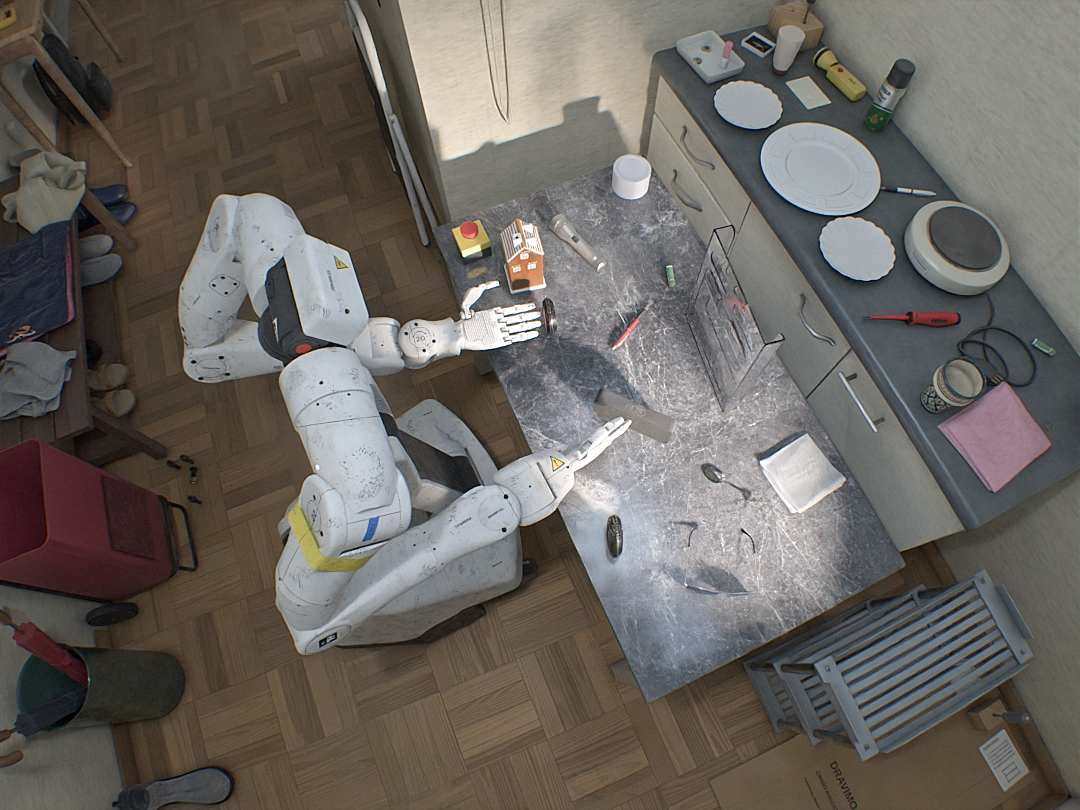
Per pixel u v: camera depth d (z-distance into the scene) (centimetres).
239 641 180.7
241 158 254.2
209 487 199.2
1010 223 119.5
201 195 246.9
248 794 164.3
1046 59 97.8
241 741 169.8
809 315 134.3
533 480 98.3
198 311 90.8
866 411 127.0
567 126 167.8
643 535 118.1
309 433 69.2
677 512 119.7
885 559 115.6
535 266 132.1
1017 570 152.0
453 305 224.4
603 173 151.9
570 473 103.4
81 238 220.8
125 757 163.3
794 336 143.4
